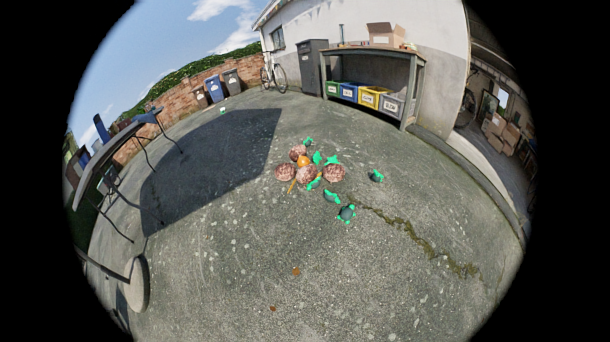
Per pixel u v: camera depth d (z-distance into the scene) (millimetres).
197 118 2869
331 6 937
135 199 897
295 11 1433
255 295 384
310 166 721
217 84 3496
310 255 499
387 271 383
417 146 894
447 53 374
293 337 244
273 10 1637
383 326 212
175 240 559
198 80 3479
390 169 765
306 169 706
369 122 1240
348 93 1432
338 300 346
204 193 826
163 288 308
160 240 545
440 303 164
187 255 498
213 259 497
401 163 786
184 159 1271
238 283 420
